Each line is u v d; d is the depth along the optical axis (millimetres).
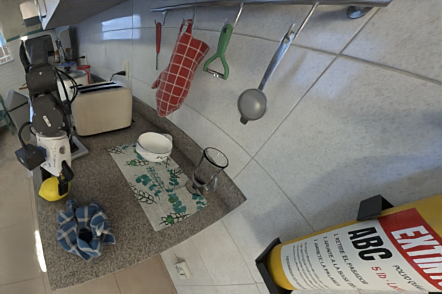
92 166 514
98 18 549
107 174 486
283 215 190
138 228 375
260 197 250
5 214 1533
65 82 683
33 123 233
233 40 153
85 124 549
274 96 141
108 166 505
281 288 148
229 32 127
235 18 120
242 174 293
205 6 137
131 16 362
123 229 380
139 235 365
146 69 492
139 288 1001
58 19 539
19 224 1442
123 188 448
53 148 310
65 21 636
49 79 223
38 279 1129
